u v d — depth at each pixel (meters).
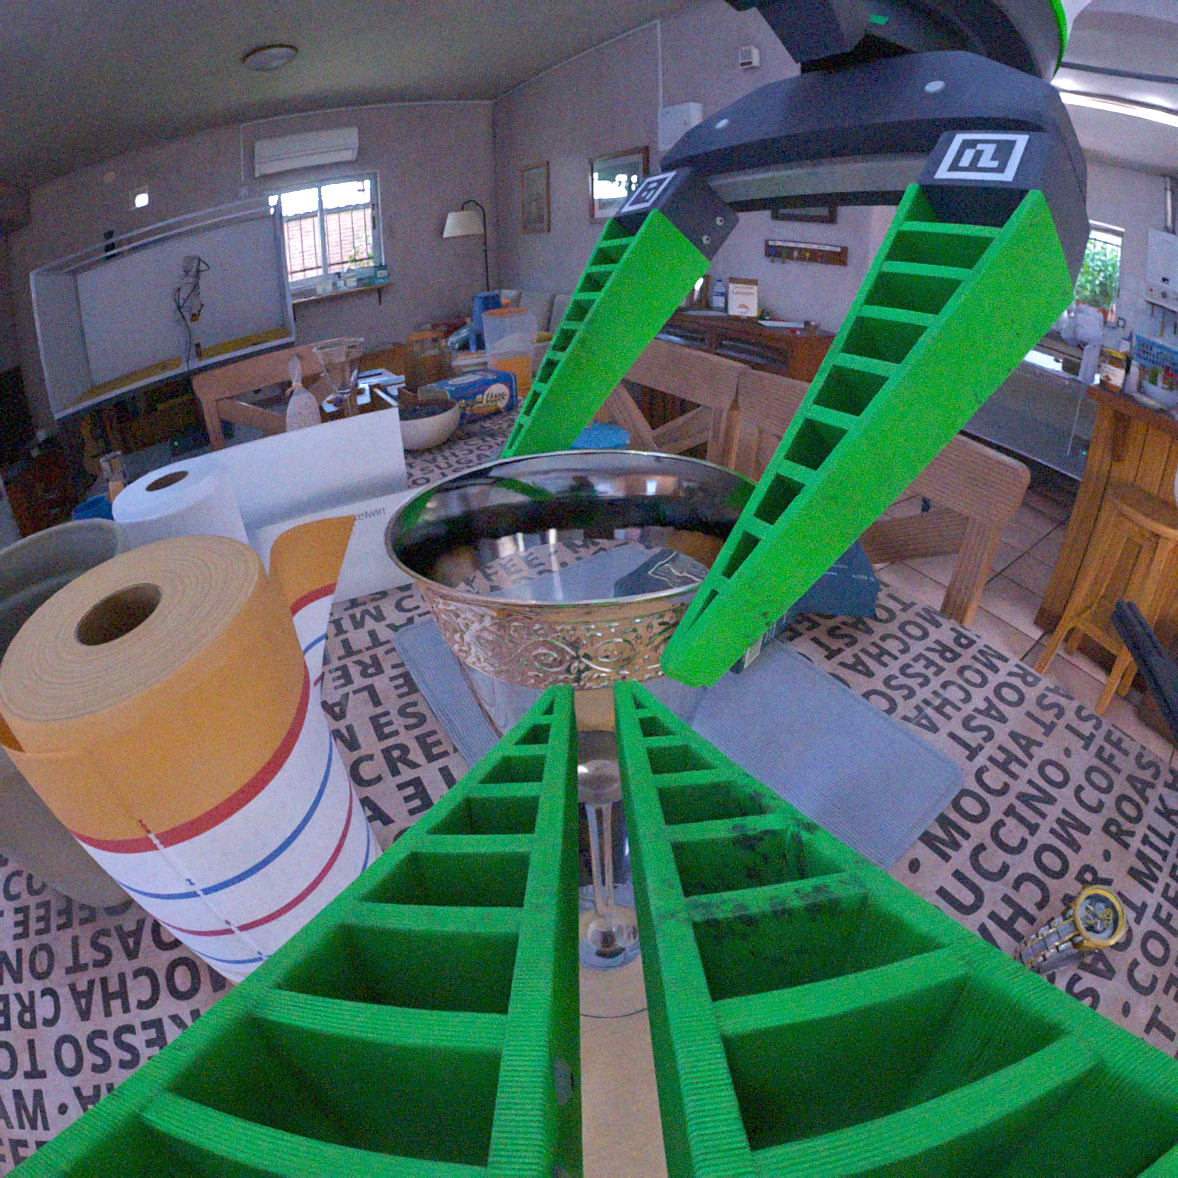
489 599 0.103
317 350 0.875
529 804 0.059
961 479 0.624
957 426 0.095
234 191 3.160
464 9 1.920
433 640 0.551
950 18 0.095
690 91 2.270
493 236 4.492
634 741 0.072
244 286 3.266
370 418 0.578
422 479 0.903
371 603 0.611
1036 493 2.889
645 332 0.180
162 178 2.756
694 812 0.060
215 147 2.873
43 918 0.248
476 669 0.128
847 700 0.470
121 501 0.379
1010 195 0.074
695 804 0.060
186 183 2.897
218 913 0.188
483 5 1.902
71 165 2.108
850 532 0.101
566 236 3.653
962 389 0.089
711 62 2.073
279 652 0.208
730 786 0.059
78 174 2.282
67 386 2.422
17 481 2.081
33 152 1.544
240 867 0.185
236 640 0.177
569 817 0.061
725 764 0.063
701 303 2.721
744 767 0.416
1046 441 3.059
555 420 0.179
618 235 0.188
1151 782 0.343
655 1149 0.194
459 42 2.396
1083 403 3.397
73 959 0.231
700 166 0.167
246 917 0.194
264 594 0.201
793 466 0.097
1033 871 0.308
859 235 1.938
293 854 0.208
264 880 0.196
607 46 2.550
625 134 2.785
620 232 0.188
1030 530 2.471
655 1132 0.203
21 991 0.189
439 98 3.571
